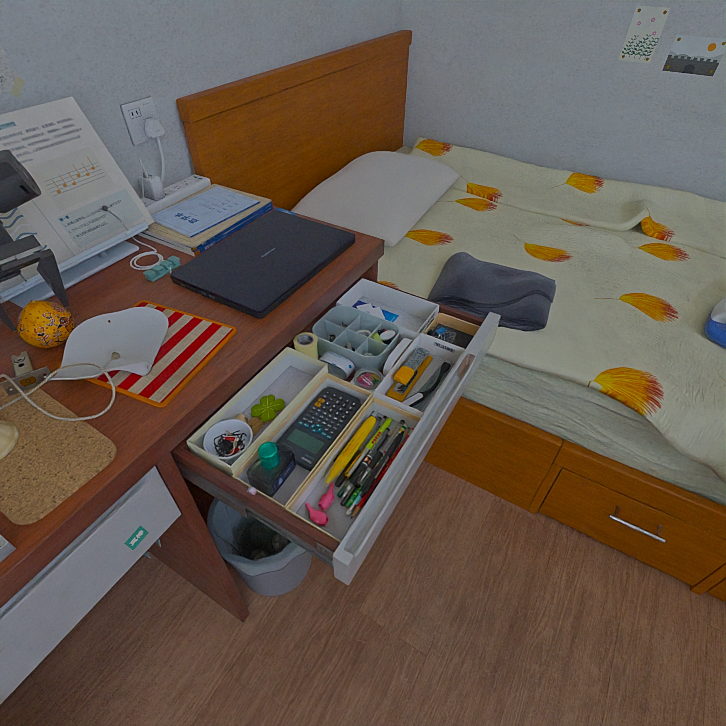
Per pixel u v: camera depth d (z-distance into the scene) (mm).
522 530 1310
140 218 961
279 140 1412
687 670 1067
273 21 1294
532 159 1904
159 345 734
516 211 1564
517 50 1705
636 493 1089
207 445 714
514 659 1080
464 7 1711
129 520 635
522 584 1203
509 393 1158
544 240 1412
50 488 559
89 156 894
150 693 1026
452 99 1926
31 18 823
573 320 1135
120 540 634
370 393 791
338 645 1098
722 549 1056
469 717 1000
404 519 1331
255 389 809
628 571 1230
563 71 1671
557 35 1618
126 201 942
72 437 614
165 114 1113
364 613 1149
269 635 1112
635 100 1613
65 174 861
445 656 1083
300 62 1390
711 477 1001
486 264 1246
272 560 981
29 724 985
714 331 1064
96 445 605
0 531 523
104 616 1139
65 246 855
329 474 691
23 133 815
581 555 1260
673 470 1035
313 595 1179
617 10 1498
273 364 830
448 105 1948
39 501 546
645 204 1473
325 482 701
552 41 1635
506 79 1780
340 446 726
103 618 1136
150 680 1044
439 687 1039
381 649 1092
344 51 1517
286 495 685
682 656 1087
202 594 1178
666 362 1030
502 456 1262
